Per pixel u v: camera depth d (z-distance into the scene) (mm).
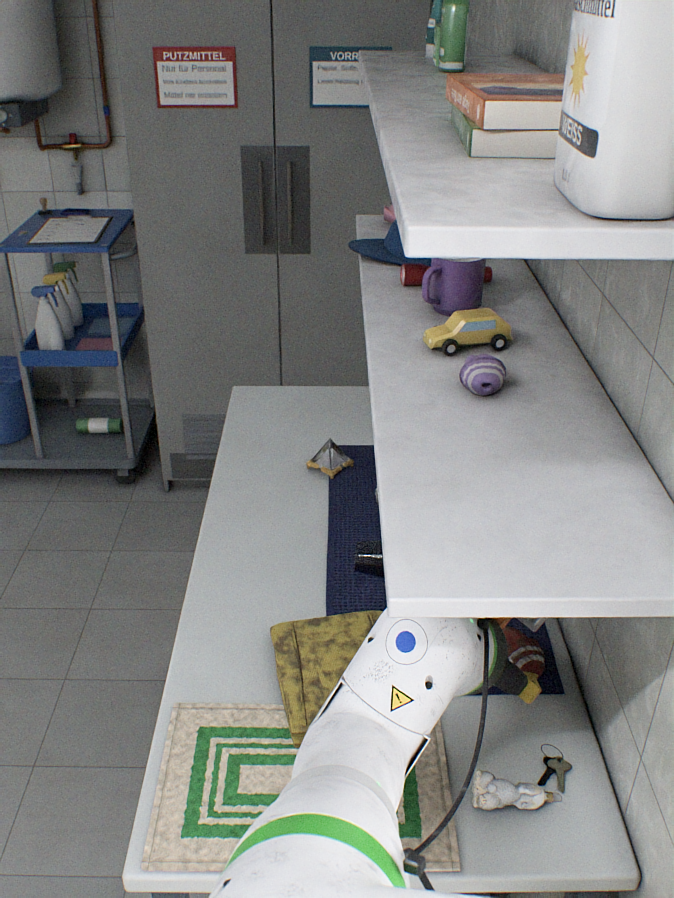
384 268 1488
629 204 577
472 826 986
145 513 3109
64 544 2942
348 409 1889
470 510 844
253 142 2582
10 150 3116
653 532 813
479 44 2014
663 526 822
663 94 541
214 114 2541
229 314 2860
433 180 686
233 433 1792
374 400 1050
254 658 1222
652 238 572
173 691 1166
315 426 1821
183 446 3114
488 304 1339
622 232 570
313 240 2735
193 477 3181
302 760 740
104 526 3037
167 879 928
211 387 2995
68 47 2943
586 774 1049
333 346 2919
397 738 809
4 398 3166
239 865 486
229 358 2940
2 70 2596
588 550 789
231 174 2630
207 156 2602
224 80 2490
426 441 963
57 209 3159
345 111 2538
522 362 1150
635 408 977
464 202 626
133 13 2401
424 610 734
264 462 1691
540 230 570
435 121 932
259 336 2900
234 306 2846
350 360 2946
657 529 818
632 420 987
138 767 2136
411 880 930
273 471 1662
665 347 888
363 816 554
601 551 787
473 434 977
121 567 2835
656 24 521
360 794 602
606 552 786
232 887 455
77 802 2044
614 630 1045
